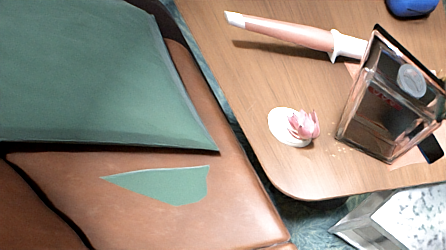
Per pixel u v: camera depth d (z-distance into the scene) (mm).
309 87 290
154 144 373
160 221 425
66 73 275
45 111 282
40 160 340
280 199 924
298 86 282
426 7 351
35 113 280
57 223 331
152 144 372
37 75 265
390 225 473
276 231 547
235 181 485
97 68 288
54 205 354
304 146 296
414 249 522
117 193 389
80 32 277
